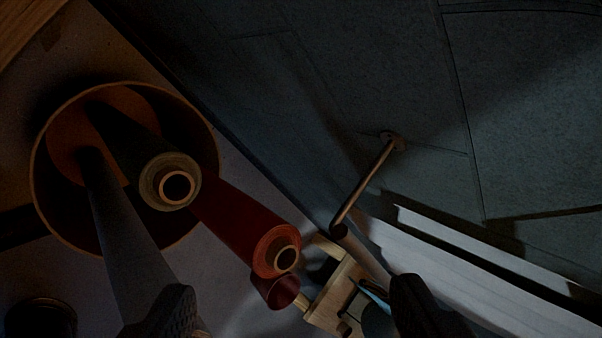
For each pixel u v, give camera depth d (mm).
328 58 398
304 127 652
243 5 414
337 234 394
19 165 842
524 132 285
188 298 115
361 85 402
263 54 499
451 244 422
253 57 530
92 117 751
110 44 907
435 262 433
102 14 857
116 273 366
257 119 818
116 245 411
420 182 523
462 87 294
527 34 206
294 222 1654
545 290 352
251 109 779
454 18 237
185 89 1011
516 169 336
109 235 441
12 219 789
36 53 788
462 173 418
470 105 306
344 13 313
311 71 451
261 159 1232
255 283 1510
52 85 841
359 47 343
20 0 219
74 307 783
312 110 559
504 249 518
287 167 1060
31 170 493
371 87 392
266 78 569
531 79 234
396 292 114
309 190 1143
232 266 1477
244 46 516
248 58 546
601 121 214
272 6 377
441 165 437
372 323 1412
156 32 739
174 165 344
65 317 746
